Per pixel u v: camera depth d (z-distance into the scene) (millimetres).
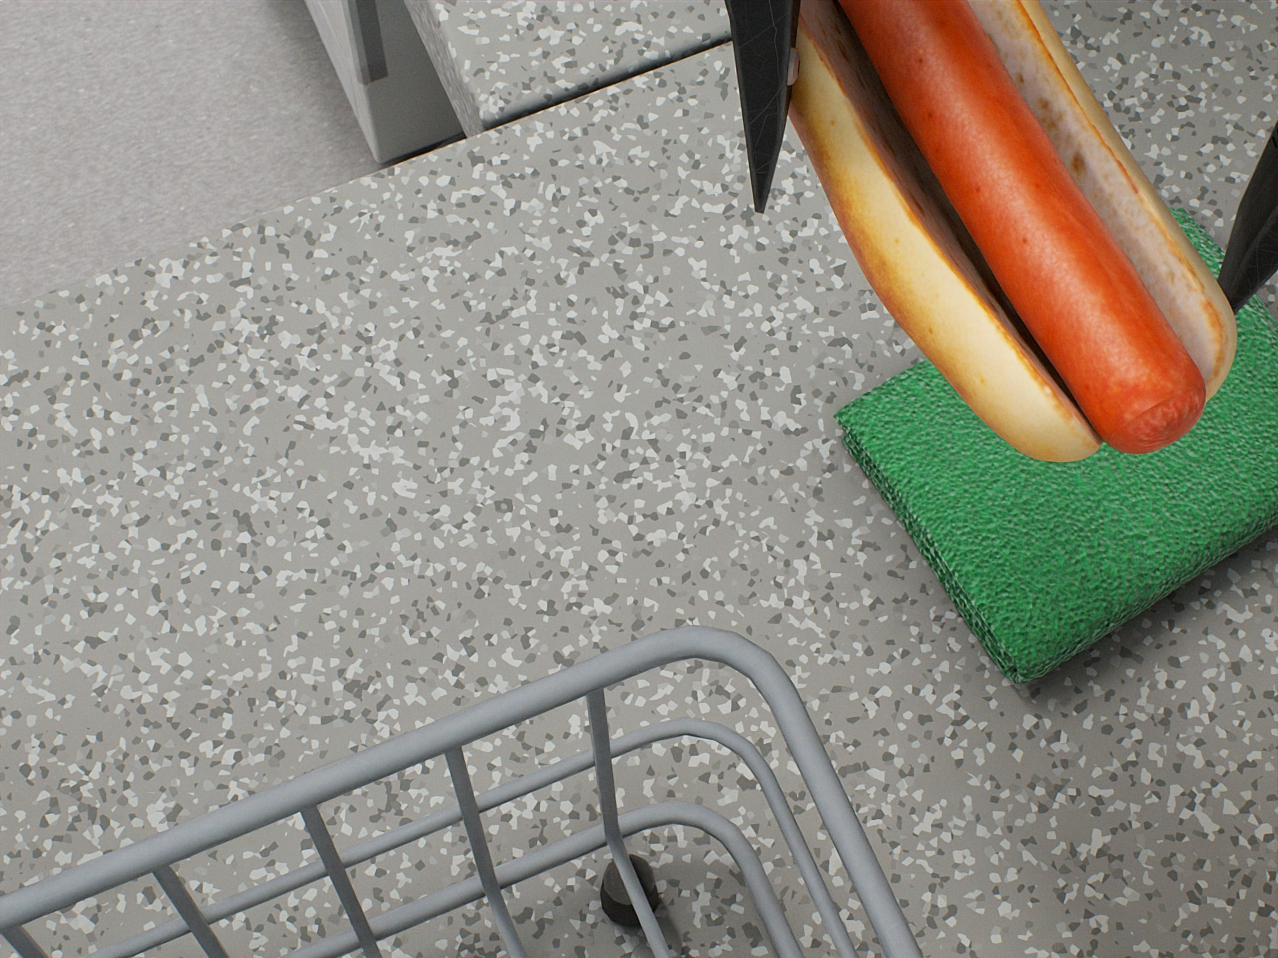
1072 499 612
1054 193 405
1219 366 402
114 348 647
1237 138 671
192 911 503
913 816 601
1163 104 675
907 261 408
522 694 481
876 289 419
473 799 514
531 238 660
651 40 683
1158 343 393
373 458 636
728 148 670
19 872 595
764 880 570
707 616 620
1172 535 609
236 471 634
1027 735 608
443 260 657
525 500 631
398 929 567
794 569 624
